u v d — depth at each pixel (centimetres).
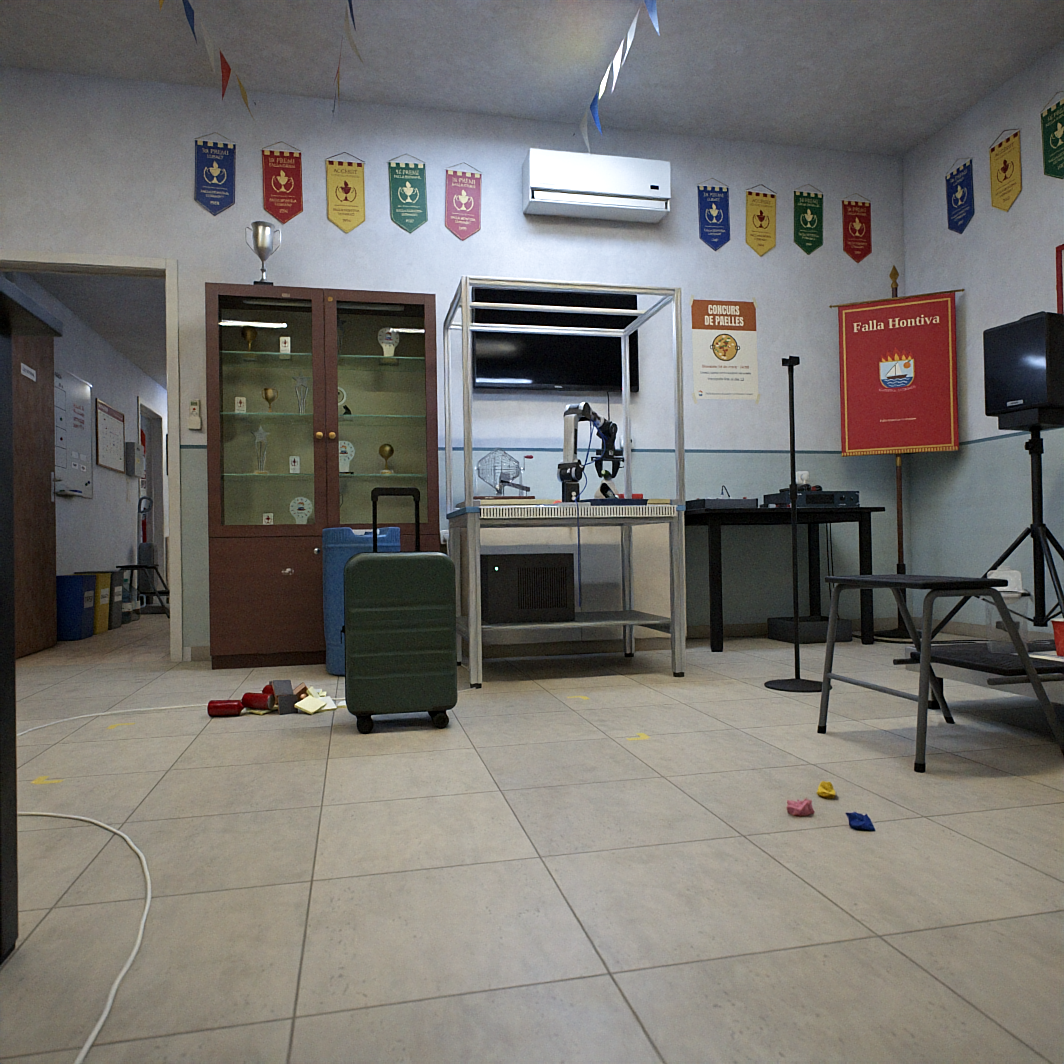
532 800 174.2
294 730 246.0
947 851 141.7
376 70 400.7
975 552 446.1
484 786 185.0
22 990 101.9
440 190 437.3
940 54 395.8
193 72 399.6
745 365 474.9
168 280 405.4
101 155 400.7
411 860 142.0
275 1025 93.4
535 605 339.3
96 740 237.5
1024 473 412.7
